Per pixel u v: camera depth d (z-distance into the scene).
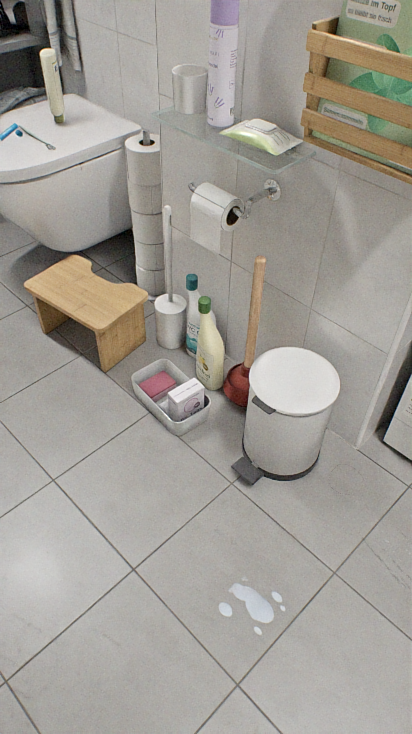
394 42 0.766
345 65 0.828
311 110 0.871
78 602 1.092
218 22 0.930
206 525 1.215
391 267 1.017
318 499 1.267
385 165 0.847
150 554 1.165
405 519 1.236
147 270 1.693
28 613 1.075
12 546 1.171
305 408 1.109
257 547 1.182
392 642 1.053
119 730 0.943
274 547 1.183
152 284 1.723
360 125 0.850
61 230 1.643
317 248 1.126
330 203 1.045
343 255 1.086
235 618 1.077
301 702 0.978
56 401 1.457
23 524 1.207
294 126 1.015
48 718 0.953
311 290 1.201
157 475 1.303
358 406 1.282
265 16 0.944
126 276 1.849
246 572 1.143
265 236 1.220
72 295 1.480
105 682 0.994
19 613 1.075
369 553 1.178
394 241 0.984
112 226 1.797
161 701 0.975
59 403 1.452
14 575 1.127
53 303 1.456
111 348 1.498
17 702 0.969
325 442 1.382
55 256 1.921
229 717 0.960
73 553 1.163
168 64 1.169
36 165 1.428
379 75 0.798
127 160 1.451
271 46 0.965
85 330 1.655
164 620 1.072
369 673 1.014
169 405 1.359
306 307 1.240
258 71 1.012
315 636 1.057
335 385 1.152
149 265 1.677
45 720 0.951
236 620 1.075
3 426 1.395
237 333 1.492
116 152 1.589
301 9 0.890
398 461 1.346
